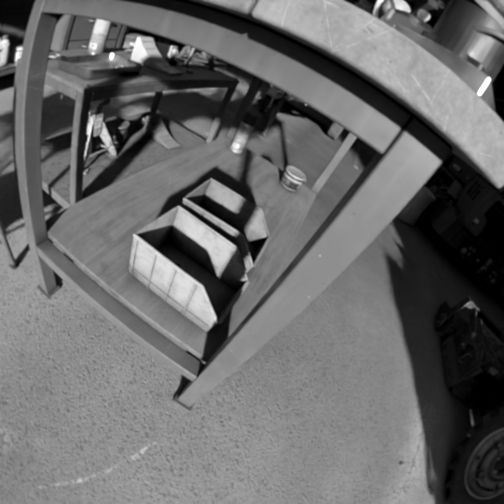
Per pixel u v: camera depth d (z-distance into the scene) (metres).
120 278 0.553
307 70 0.167
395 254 1.880
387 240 1.980
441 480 0.721
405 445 0.808
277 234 0.921
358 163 3.282
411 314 1.437
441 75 0.107
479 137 0.115
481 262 2.142
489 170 0.121
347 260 0.239
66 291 0.692
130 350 0.680
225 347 0.395
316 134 3.310
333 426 0.773
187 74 0.895
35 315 0.598
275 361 0.863
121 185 0.745
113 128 0.994
